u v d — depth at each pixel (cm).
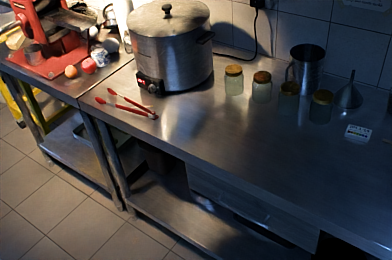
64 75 162.1
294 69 131.4
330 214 99.8
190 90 145.4
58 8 164.7
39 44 168.6
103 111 141.4
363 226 96.3
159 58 133.8
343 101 128.6
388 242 92.5
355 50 132.7
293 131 123.6
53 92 158.5
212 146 122.4
